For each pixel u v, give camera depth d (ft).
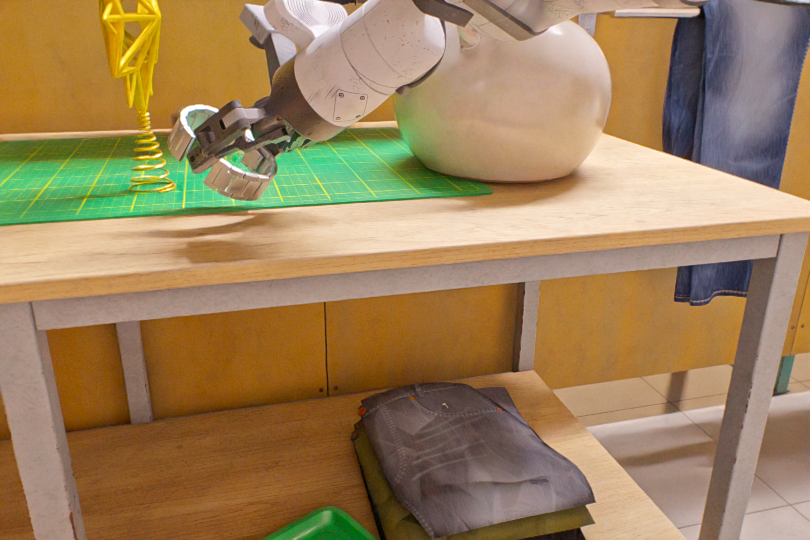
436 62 1.809
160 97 3.761
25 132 3.643
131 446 3.942
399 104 2.719
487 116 2.469
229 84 3.833
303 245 2.004
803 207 2.439
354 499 3.542
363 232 2.122
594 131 2.644
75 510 2.110
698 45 4.229
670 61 4.278
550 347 5.059
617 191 2.621
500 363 4.988
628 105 4.545
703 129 4.202
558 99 2.468
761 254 2.446
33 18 3.475
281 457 3.861
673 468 4.970
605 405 5.741
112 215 2.232
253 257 1.906
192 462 3.811
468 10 1.627
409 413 3.747
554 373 5.152
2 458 3.827
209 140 1.979
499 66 2.433
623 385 6.046
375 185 2.633
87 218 2.203
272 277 1.902
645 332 5.252
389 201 2.456
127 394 4.078
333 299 2.059
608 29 4.323
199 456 3.862
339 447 3.954
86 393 4.229
